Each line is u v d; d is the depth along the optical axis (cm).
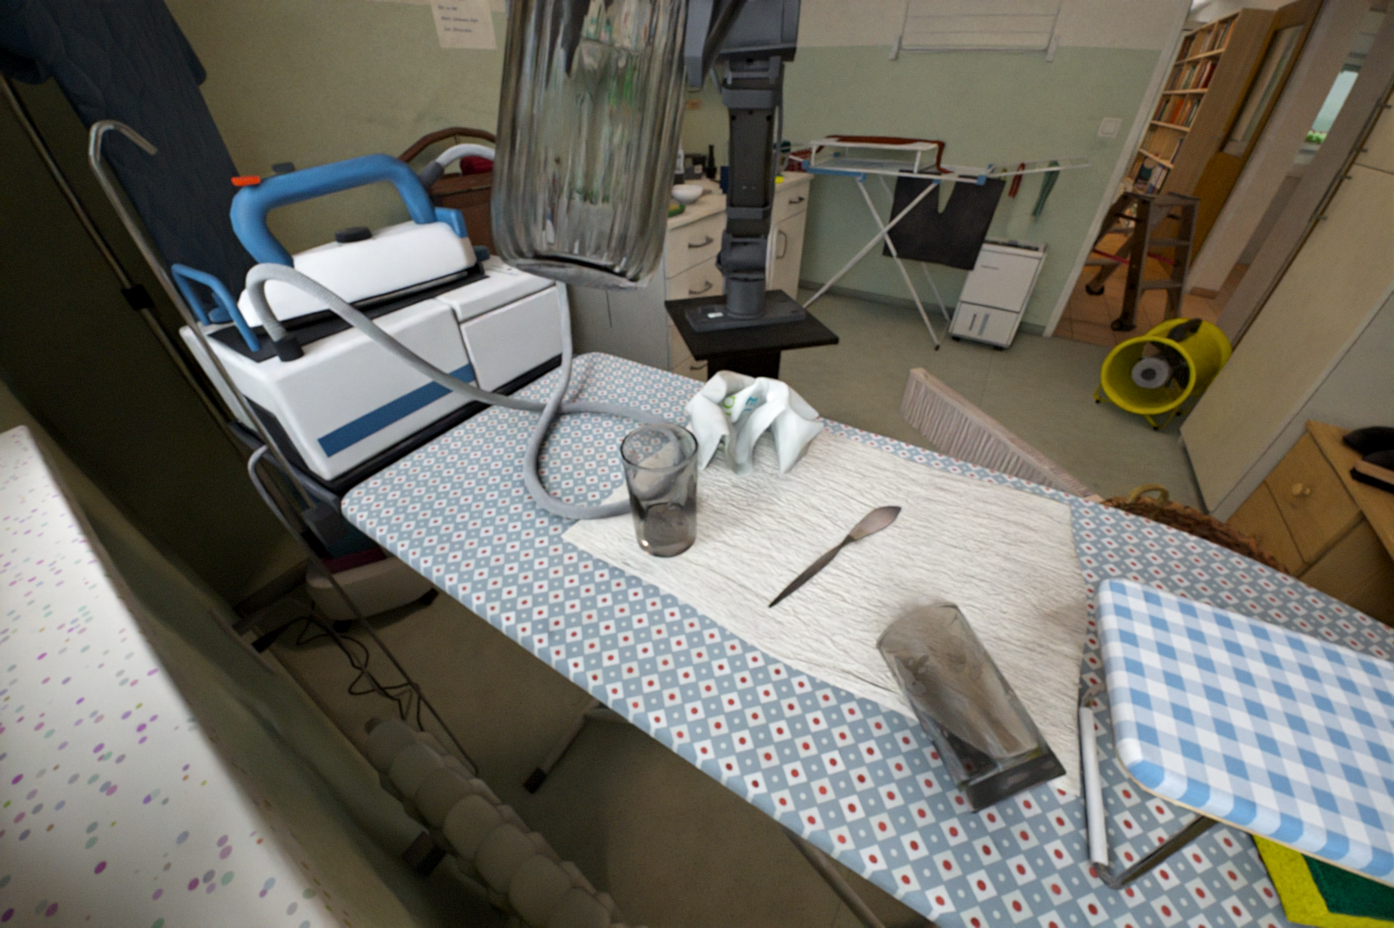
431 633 134.9
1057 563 38.9
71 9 53.3
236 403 53.9
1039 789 26.3
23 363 85.8
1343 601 113.0
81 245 87.7
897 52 249.5
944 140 262.4
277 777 35.2
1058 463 191.1
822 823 25.4
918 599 36.5
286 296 47.1
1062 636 33.7
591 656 33.4
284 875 14.2
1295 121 275.7
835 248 328.4
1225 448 160.0
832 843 24.8
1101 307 329.6
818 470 48.8
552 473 49.1
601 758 109.2
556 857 51.4
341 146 120.6
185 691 19.7
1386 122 118.4
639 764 108.1
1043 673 31.6
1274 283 218.0
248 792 16.4
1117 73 210.1
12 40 46.7
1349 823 14.9
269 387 41.8
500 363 62.8
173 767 16.5
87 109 56.4
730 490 46.6
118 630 20.9
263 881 14.0
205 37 91.9
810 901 88.4
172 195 70.6
